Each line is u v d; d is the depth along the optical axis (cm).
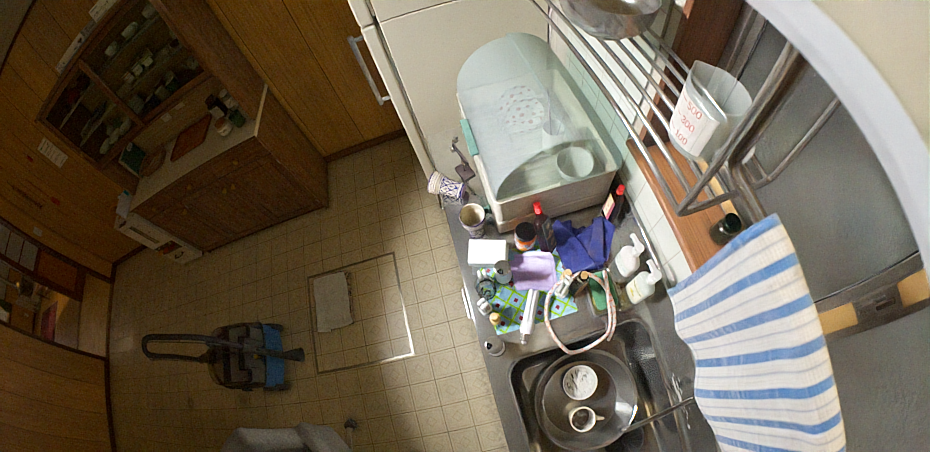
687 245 70.2
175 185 151.8
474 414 160.9
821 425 10.7
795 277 14.7
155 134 155.3
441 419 161.8
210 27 111.3
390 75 116.6
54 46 59.1
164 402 179.2
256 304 204.3
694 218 72.6
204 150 151.0
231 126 150.7
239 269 218.3
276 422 168.8
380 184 228.2
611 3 55.4
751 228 17.5
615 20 44.8
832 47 6.2
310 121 204.7
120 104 100.1
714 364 25.0
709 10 43.0
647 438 91.3
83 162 134.1
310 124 206.9
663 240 83.7
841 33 5.4
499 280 98.1
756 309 18.0
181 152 155.8
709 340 25.3
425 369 174.2
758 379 17.8
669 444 81.6
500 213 95.5
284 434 99.3
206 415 173.2
